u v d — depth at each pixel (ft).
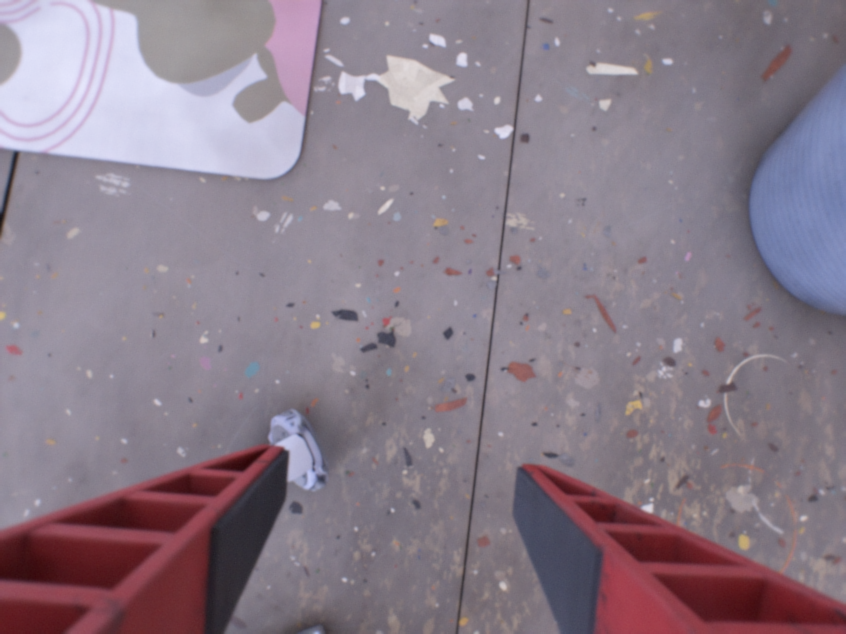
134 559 0.188
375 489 1.154
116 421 1.115
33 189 1.142
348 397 1.167
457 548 1.159
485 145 1.250
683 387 1.243
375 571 1.138
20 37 1.161
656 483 1.216
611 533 0.245
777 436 1.255
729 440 1.242
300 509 1.135
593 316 1.237
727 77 1.329
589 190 1.265
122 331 1.133
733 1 1.352
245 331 1.158
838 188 0.935
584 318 1.235
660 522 0.260
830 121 0.954
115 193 1.158
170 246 1.159
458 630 1.144
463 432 1.184
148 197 1.164
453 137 1.244
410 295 1.200
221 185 1.182
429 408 1.181
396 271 1.202
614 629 0.205
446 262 1.215
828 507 1.251
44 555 0.186
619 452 1.214
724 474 1.233
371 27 1.250
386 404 1.173
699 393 1.245
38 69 1.159
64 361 1.116
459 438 1.182
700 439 1.235
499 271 1.223
